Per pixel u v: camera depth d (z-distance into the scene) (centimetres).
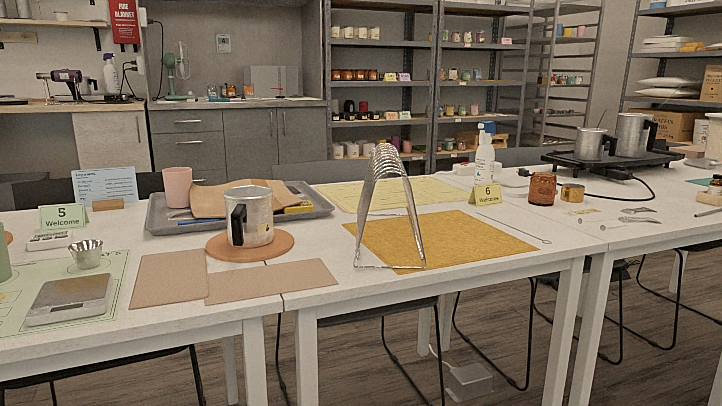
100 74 322.0
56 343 64.7
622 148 177.3
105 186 124.1
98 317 70.5
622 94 409.1
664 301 228.8
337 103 372.8
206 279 83.0
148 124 311.8
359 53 388.1
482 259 93.1
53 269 87.1
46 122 317.5
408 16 392.4
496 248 98.9
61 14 292.8
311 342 84.2
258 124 313.0
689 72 400.5
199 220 110.9
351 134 404.7
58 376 101.5
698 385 167.6
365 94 399.8
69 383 166.2
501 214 122.9
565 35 385.3
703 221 118.4
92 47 316.1
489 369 175.7
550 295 234.0
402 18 394.3
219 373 172.3
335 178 163.8
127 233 106.7
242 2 330.3
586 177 166.5
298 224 113.8
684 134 373.3
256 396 82.8
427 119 371.6
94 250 86.4
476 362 179.9
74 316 69.6
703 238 122.9
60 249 97.0
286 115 318.6
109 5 309.6
